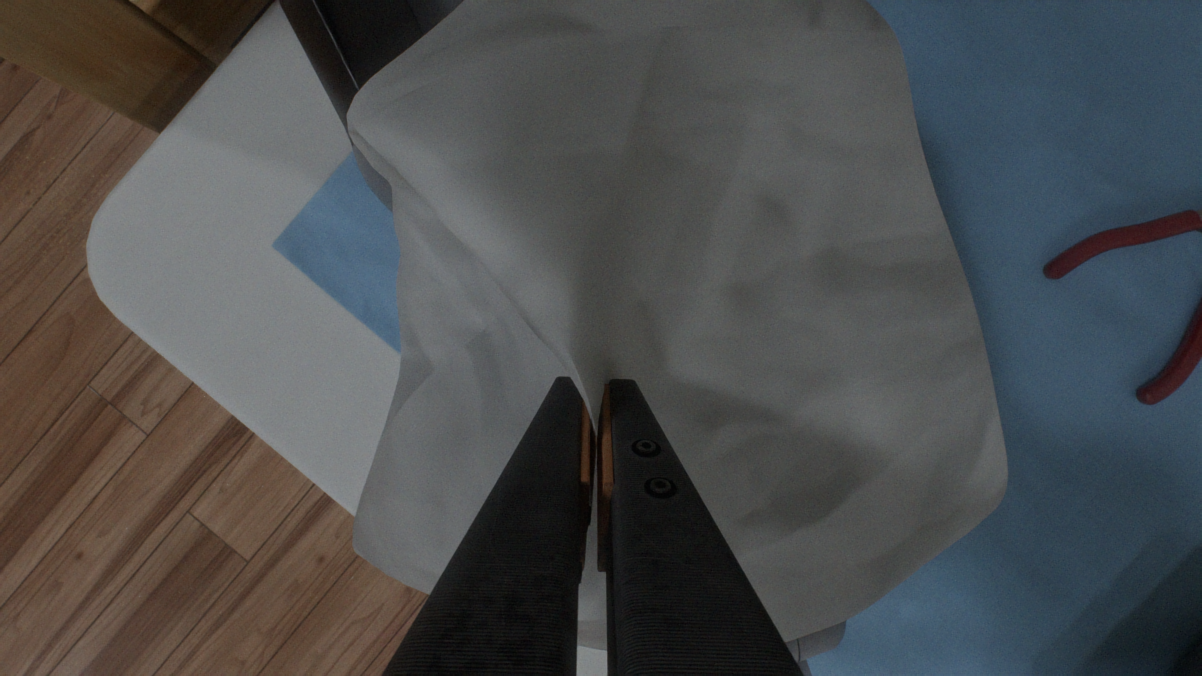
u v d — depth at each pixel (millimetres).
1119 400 318
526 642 60
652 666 59
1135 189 321
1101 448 317
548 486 80
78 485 1050
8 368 1054
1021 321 319
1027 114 321
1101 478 317
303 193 320
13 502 1049
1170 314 319
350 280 318
